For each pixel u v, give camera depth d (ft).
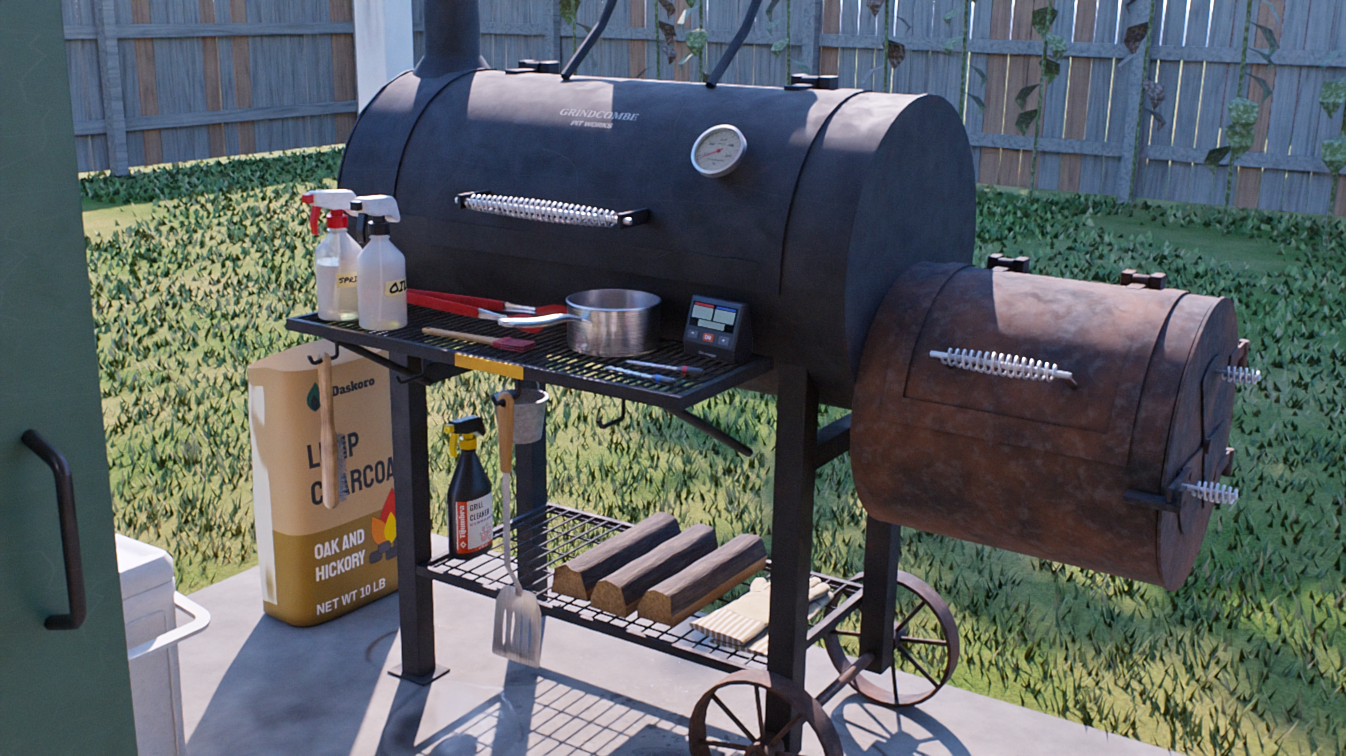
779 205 6.611
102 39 31.128
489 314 7.384
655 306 6.817
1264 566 11.068
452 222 7.697
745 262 6.708
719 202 6.802
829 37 33.502
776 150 6.754
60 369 2.434
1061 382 6.222
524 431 8.764
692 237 6.875
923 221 7.121
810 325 6.640
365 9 9.858
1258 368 16.711
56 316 2.410
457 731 8.356
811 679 9.059
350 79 38.082
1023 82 31.303
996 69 31.567
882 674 9.142
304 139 37.038
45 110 2.328
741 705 8.715
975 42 31.552
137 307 19.231
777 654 7.332
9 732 2.478
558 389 15.632
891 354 6.658
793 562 7.143
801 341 6.726
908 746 8.272
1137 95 29.576
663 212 6.965
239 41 34.691
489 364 6.710
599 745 8.227
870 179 6.482
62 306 2.416
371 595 10.015
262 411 9.298
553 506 9.777
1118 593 10.535
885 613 8.328
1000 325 6.489
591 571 8.301
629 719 8.526
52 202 2.367
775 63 34.619
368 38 9.905
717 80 7.403
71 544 2.389
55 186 2.366
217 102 34.454
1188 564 6.761
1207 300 6.362
